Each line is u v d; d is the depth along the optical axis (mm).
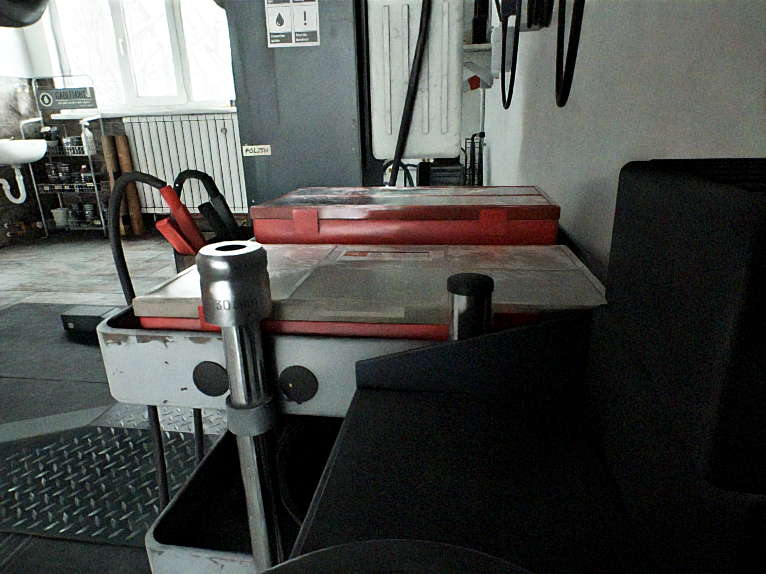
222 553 403
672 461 139
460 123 1176
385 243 536
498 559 87
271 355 333
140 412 1514
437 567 86
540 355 249
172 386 354
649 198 152
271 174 1275
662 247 138
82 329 2371
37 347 2230
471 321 275
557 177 788
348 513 181
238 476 550
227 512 523
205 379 345
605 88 535
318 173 1254
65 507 1233
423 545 90
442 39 1114
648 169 165
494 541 167
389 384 268
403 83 1160
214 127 4381
